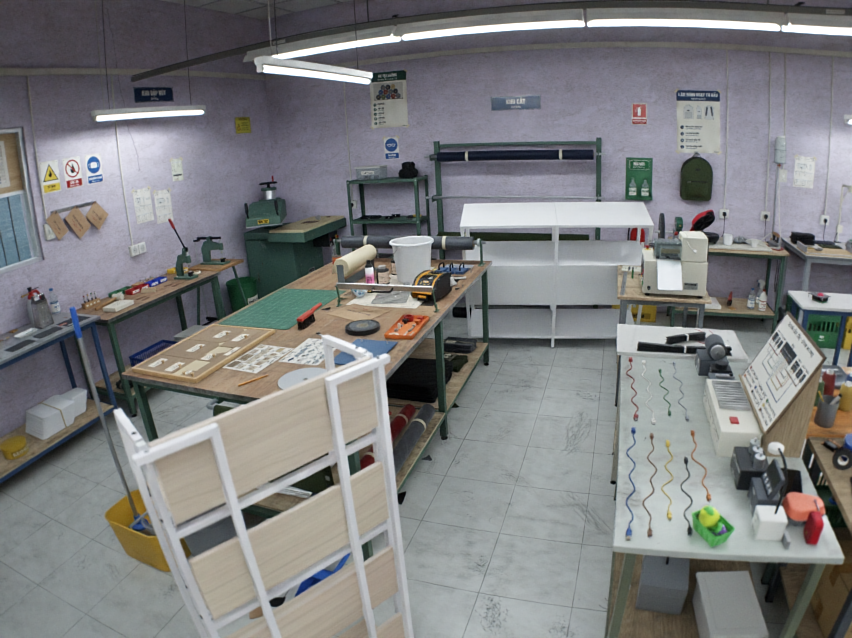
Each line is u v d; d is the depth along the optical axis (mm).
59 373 3600
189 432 1021
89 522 2547
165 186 4589
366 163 5802
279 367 2423
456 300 3263
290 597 2138
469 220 4116
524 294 4336
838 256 3872
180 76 4576
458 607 2071
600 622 1921
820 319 4112
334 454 1347
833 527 1923
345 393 1300
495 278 4284
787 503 1293
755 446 1480
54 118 3354
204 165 5065
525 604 2059
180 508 1028
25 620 1851
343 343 1434
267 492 1210
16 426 3211
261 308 3290
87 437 3429
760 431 1571
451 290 3401
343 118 5714
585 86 4841
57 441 3044
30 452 2883
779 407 1531
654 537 1323
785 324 1766
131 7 3854
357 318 3013
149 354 4282
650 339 2625
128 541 2245
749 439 1580
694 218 4545
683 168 4662
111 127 3901
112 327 3507
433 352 4175
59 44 3267
